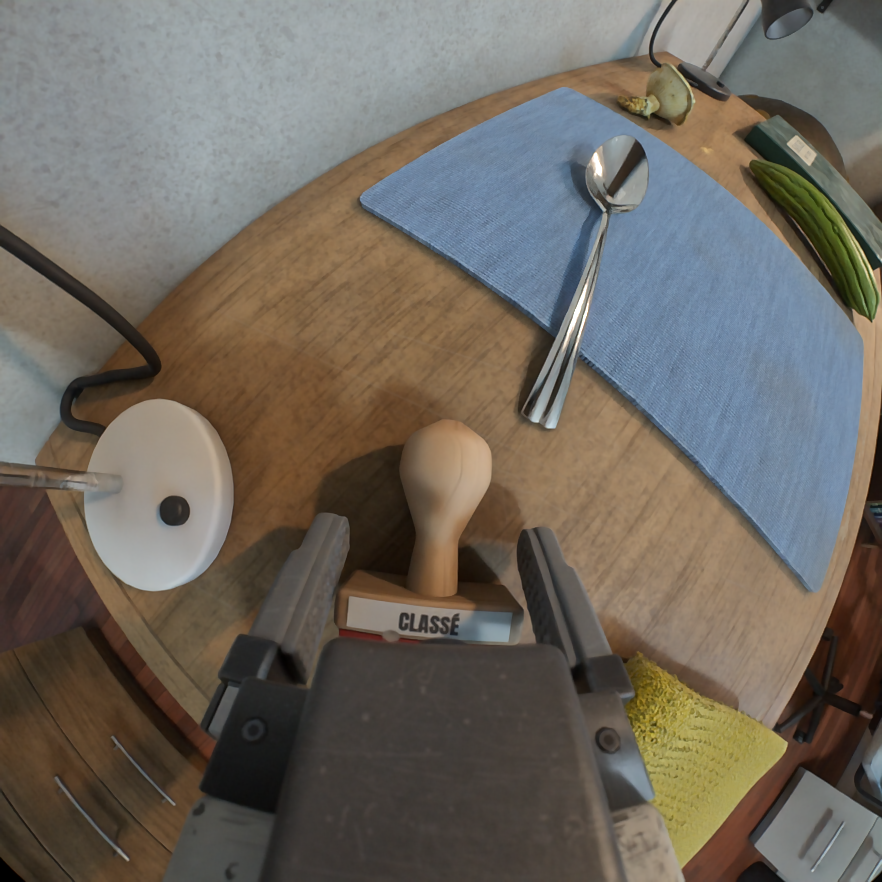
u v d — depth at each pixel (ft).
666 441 0.441
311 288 0.455
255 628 0.195
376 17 0.318
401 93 0.484
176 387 0.408
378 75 0.419
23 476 0.186
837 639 2.542
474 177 0.513
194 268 0.463
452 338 0.450
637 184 0.509
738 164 0.675
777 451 0.440
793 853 1.433
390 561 0.382
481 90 0.605
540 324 0.459
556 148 0.558
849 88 1.159
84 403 0.389
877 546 2.859
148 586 0.309
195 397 0.407
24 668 1.288
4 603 2.142
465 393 0.434
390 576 0.357
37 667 1.393
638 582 0.393
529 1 0.426
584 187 0.532
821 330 0.526
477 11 0.398
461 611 0.288
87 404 0.389
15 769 0.749
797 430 0.455
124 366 0.408
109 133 0.213
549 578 0.278
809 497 0.427
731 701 0.353
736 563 0.406
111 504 0.317
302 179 0.504
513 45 0.525
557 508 0.410
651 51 0.771
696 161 0.638
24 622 2.146
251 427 0.405
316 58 0.325
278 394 0.417
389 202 0.486
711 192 0.587
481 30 0.445
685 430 0.433
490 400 0.435
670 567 0.400
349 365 0.432
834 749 2.342
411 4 0.326
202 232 0.427
